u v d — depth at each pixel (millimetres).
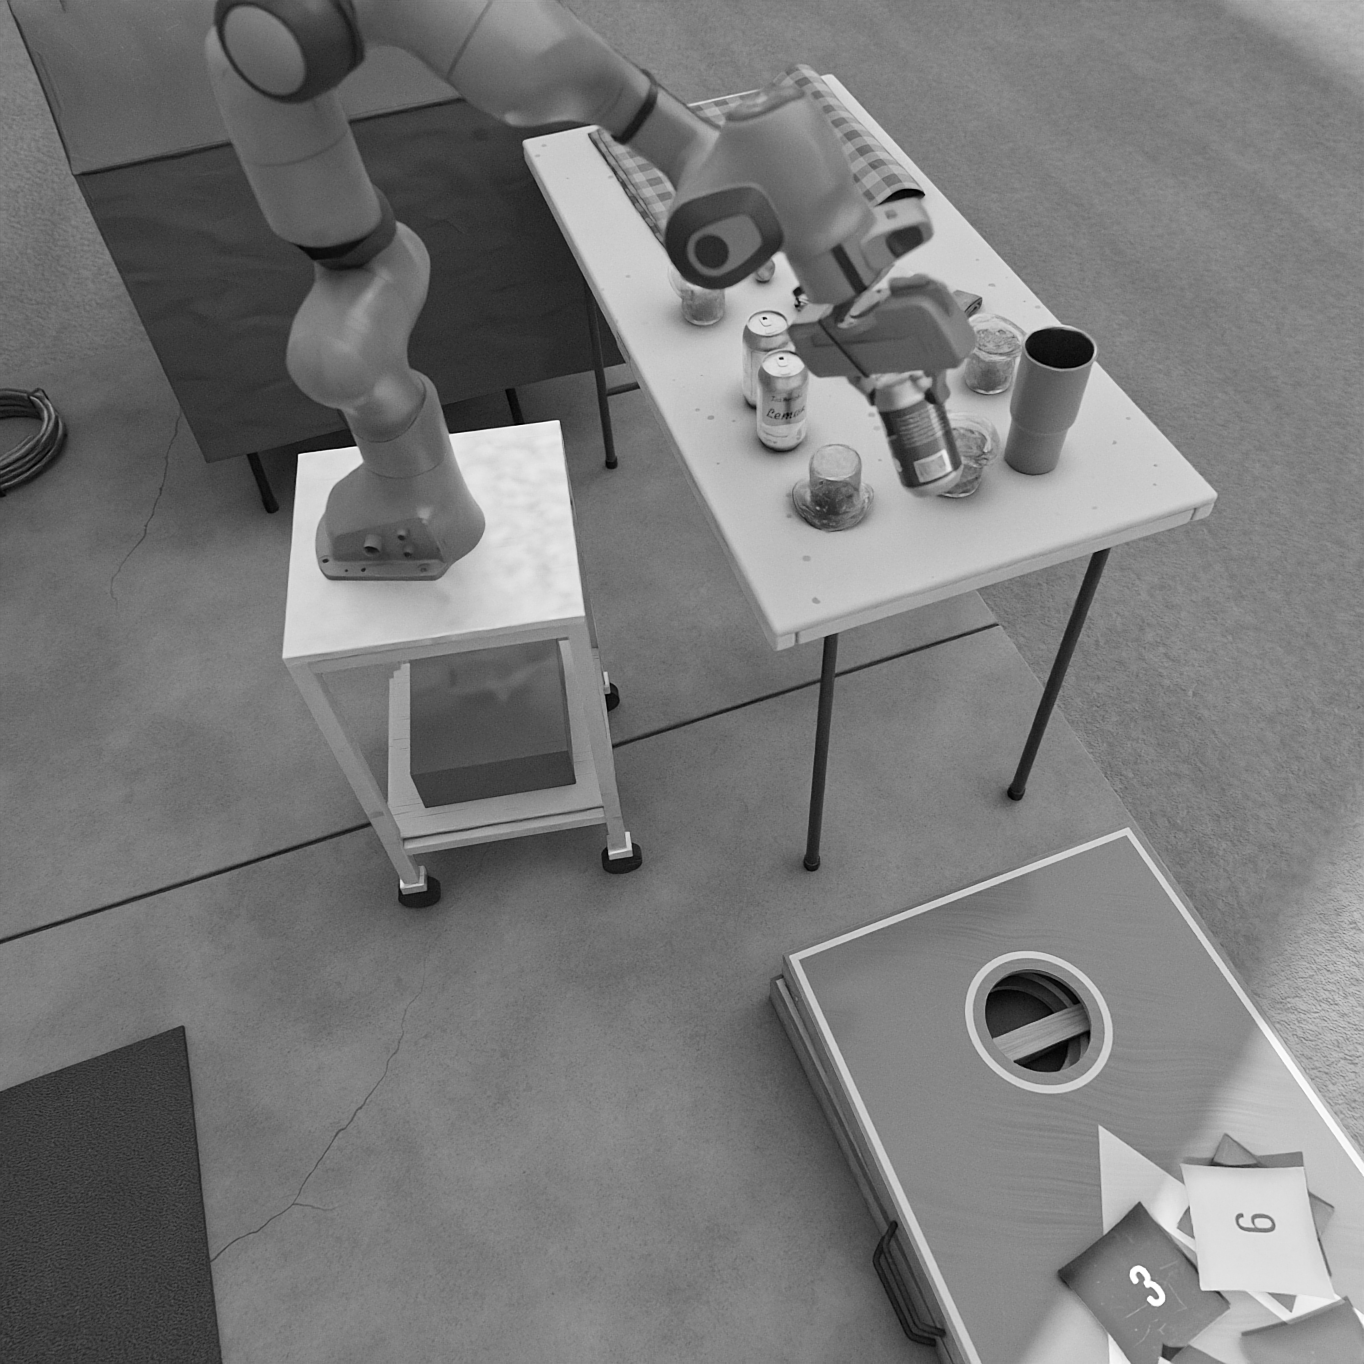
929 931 1713
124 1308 1576
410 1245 1617
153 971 1884
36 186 3563
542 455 1588
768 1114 1708
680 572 2384
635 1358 1523
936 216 1825
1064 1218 1468
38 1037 1823
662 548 2429
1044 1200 1482
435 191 2089
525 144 2012
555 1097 1735
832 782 2056
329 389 1168
